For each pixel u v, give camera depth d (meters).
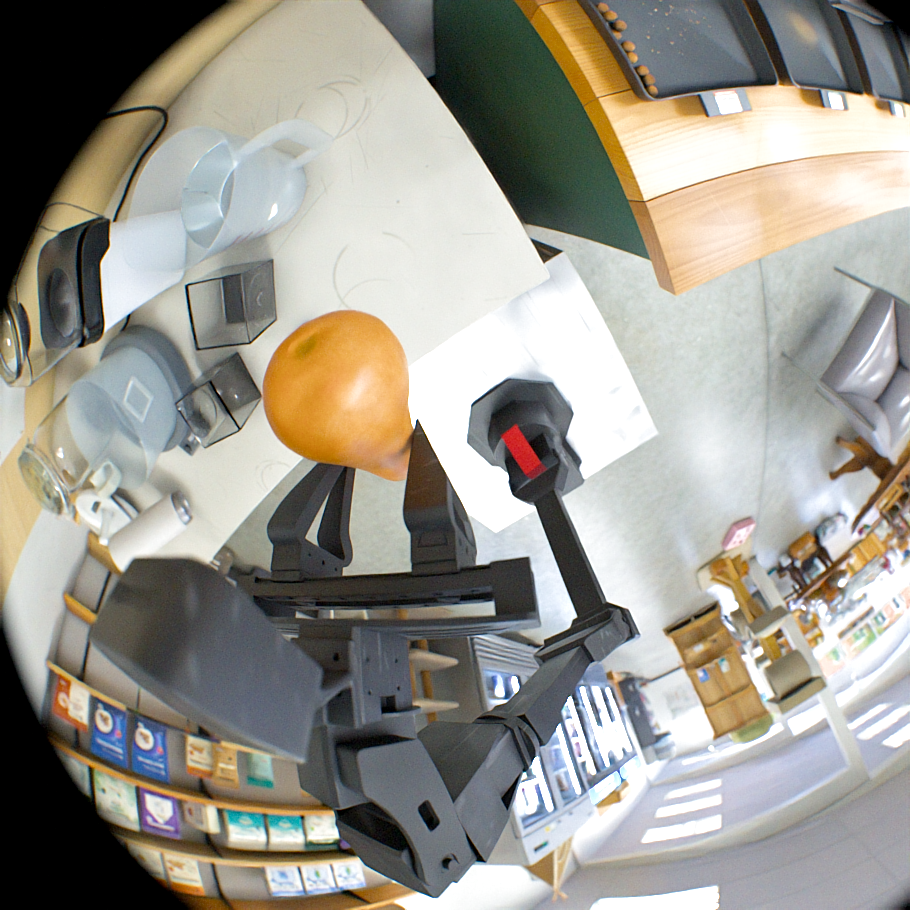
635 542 2.520
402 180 0.245
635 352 1.390
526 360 0.578
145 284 0.135
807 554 3.975
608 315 1.242
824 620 8.424
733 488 2.414
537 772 2.128
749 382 1.682
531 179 0.558
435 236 0.300
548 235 0.977
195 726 0.759
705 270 0.338
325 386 0.101
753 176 0.253
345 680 0.079
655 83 0.171
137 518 0.287
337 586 0.119
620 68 0.160
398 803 0.070
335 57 0.111
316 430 0.105
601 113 0.202
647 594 3.432
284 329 0.308
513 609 0.116
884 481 1.861
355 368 0.106
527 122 0.354
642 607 3.707
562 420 0.679
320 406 0.102
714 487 2.314
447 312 0.365
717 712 3.781
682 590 3.729
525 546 2.162
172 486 0.365
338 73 0.128
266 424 0.377
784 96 0.164
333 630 0.094
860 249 1.151
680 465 2.015
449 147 0.233
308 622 0.095
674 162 0.241
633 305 1.233
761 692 8.218
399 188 0.250
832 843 0.919
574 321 0.548
